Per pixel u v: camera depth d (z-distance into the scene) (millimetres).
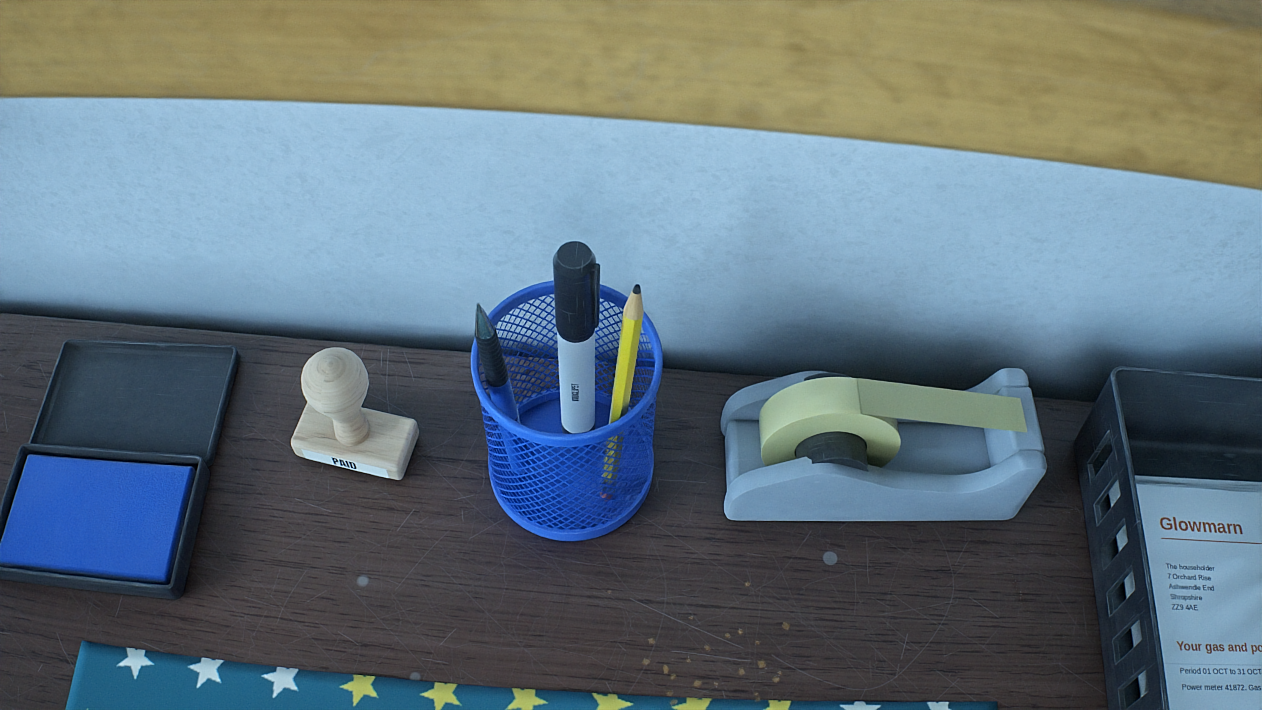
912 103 118
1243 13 107
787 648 485
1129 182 461
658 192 494
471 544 510
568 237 525
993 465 515
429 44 116
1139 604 444
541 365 527
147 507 497
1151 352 563
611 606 495
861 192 484
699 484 533
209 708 455
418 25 114
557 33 114
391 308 583
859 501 503
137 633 473
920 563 512
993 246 505
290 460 531
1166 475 538
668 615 493
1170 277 511
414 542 509
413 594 494
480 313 413
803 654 484
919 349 578
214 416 541
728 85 118
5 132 482
